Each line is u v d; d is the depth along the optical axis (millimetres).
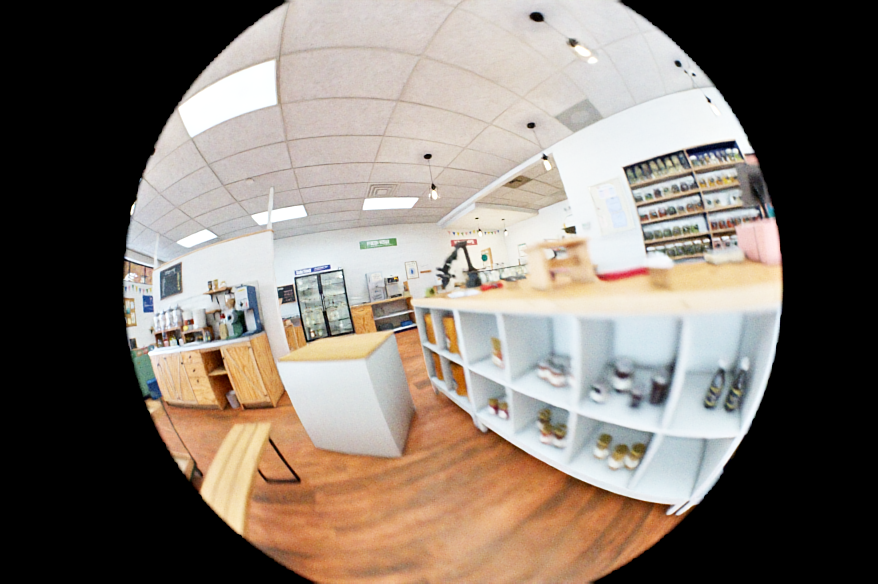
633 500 231
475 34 705
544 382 804
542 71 1092
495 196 4659
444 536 390
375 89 1212
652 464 291
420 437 1220
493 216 5906
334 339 1520
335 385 986
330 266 4157
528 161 3070
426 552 285
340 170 2433
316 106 1131
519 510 491
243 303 1543
